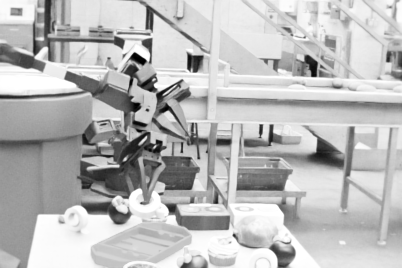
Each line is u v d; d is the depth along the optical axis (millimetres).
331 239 4006
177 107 1463
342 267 3570
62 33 6230
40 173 2432
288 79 4319
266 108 3712
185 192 4197
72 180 2539
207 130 7258
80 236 1538
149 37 1782
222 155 6096
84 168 2023
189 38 6073
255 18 8297
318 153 6405
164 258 1433
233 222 1650
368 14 8526
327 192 5046
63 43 7292
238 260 1450
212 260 1413
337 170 5761
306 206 4658
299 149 6540
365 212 4585
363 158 5785
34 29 10896
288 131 7025
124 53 1639
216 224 1632
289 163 5927
